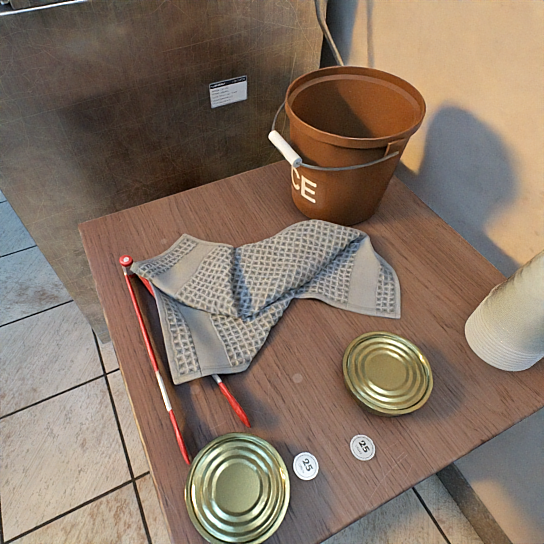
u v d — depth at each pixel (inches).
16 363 50.35
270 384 17.35
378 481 15.04
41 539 39.07
